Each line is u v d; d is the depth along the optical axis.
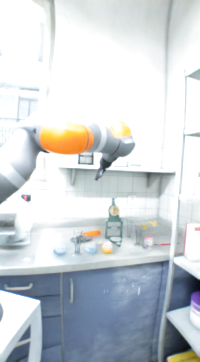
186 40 1.495
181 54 1.554
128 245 1.267
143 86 1.718
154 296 1.186
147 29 1.679
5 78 1.616
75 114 1.557
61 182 1.563
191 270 0.972
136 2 1.625
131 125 1.716
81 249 1.165
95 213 1.677
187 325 1.027
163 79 1.775
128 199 1.753
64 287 0.999
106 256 1.085
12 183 0.573
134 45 1.655
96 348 1.095
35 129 0.611
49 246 1.185
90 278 1.040
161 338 1.166
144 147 1.763
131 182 1.758
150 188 1.825
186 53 1.495
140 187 1.791
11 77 1.630
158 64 1.746
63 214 1.591
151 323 1.205
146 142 1.777
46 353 0.999
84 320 1.053
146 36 1.683
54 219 1.568
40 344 0.746
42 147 0.635
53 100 1.494
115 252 1.146
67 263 0.975
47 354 1.002
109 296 1.087
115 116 1.663
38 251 1.102
